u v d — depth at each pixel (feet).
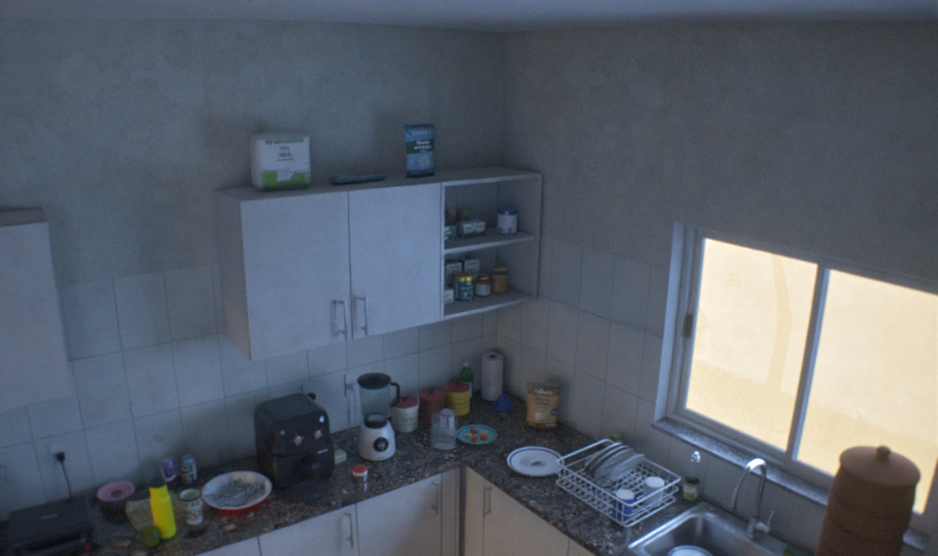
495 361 11.772
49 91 7.392
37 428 8.081
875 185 6.694
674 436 9.320
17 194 7.425
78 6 6.345
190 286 8.956
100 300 8.275
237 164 8.983
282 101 9.156
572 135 10.194
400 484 9.419
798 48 7.143
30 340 6.985
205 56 8.401
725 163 8.163
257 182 8.598
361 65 9.724
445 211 10.939
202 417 9.438
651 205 9.196
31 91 7.273
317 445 9.207
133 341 8.638
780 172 7.581
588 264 10.322
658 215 9.125
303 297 8.800
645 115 9.042
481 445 10.449
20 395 7.022
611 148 9.618
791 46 7.206
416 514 9.897
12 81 7.124
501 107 11.369
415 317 9.921
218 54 8.494
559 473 9.206
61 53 7.374
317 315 8.977
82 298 8.134
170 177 8.490
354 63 9.652
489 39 10.924
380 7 7.535
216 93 8.599
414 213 9.524
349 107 9.765
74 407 8.325
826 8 5.884
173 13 7.520
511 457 10.004
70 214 7.843
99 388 8.480
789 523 8.028
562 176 10.496
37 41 7.186
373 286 9.391
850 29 6.626
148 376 8.852
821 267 7.615
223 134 8.778
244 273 8.272
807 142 7.250
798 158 7.370
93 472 8.630
